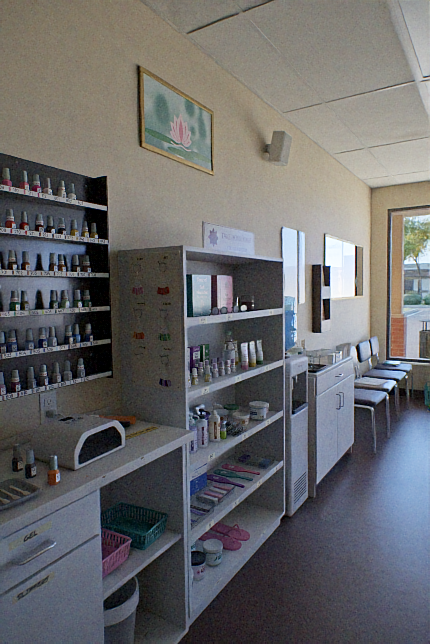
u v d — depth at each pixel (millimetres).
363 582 2131
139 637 1663
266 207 3151
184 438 1588
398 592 2058
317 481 2999
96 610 1278
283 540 2497
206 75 2465
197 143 2388
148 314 1828
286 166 3438
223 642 1781
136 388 1899
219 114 2589
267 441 2676
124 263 1893
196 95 2386
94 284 1794
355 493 3055
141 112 1998
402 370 5228
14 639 1056
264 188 3117
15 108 1489
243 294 2703
